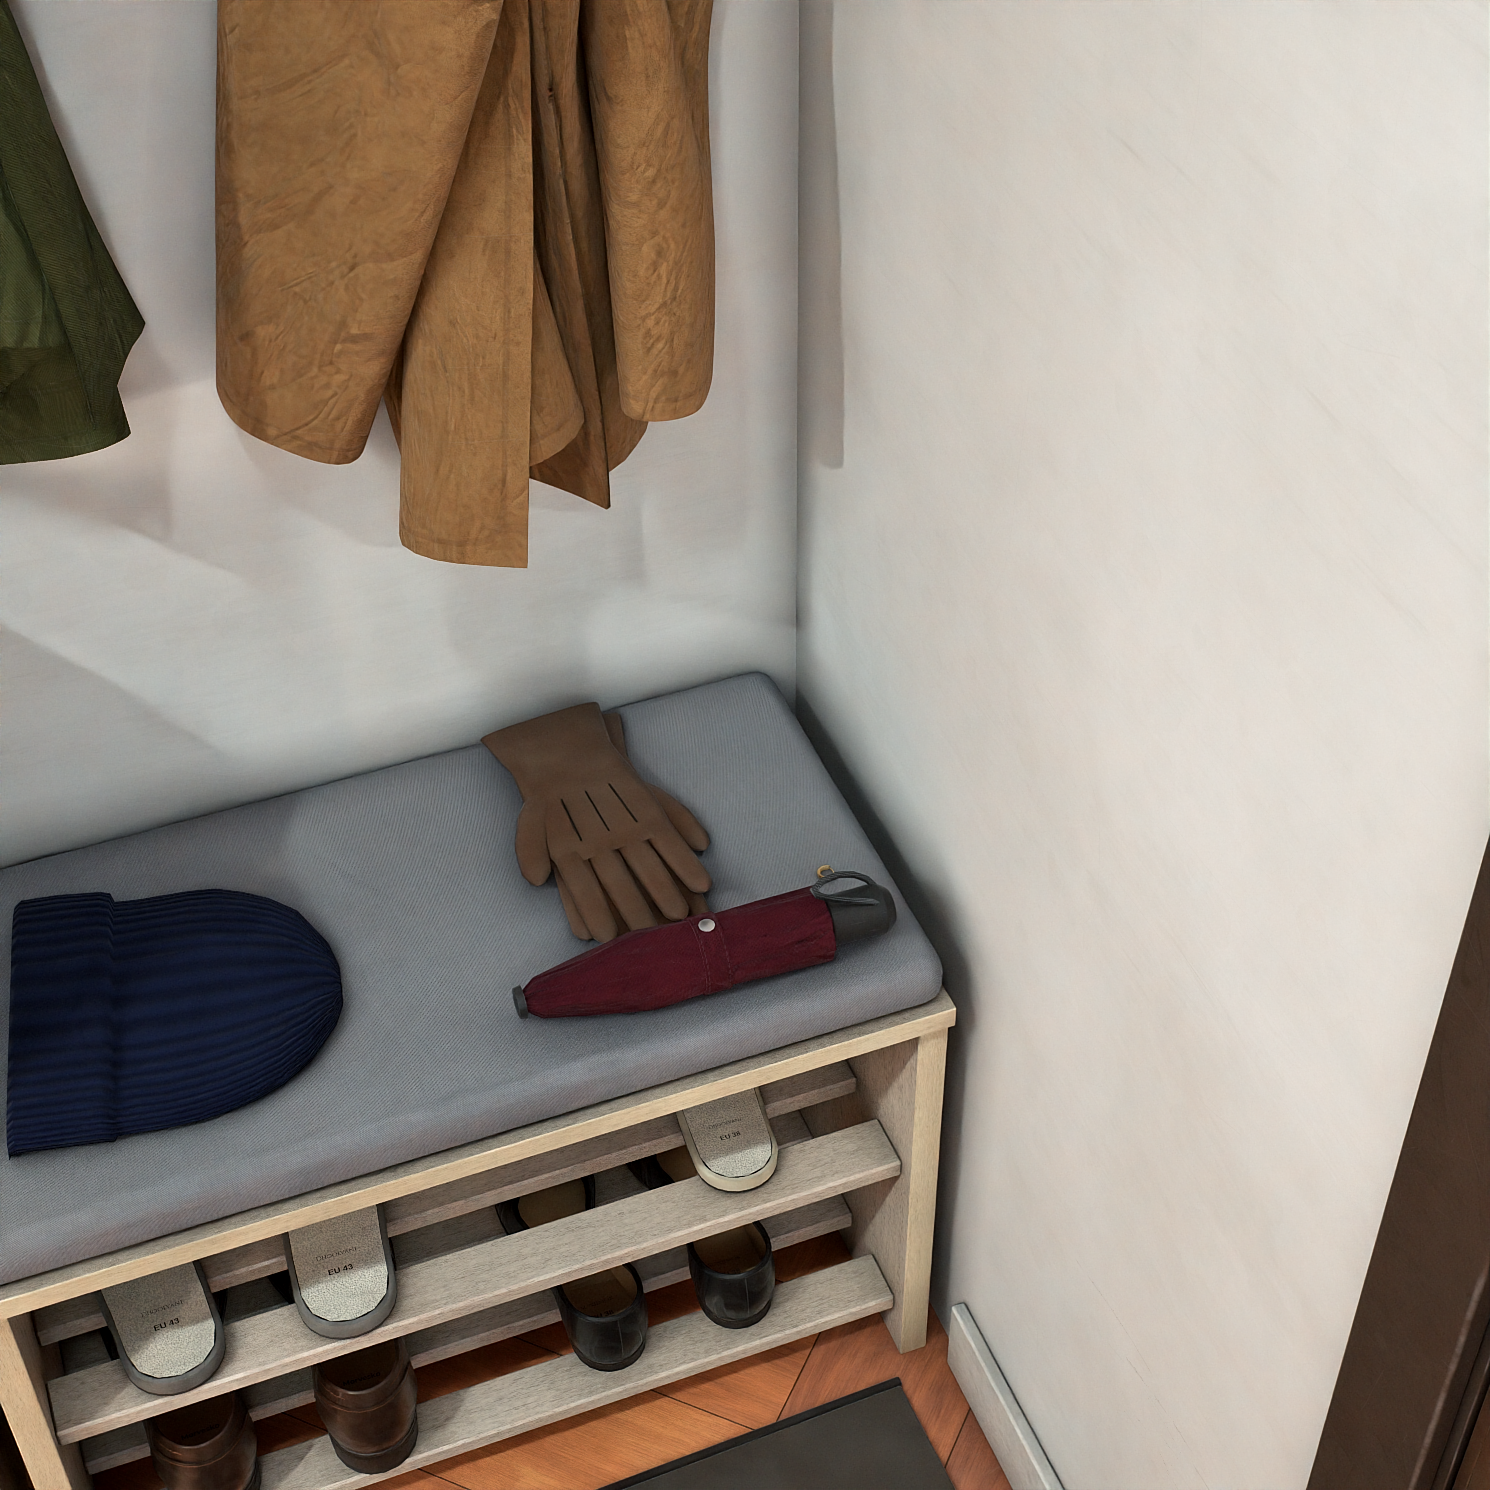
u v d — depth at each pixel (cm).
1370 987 112.0
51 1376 172.1
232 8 129.3
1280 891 118.2
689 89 144.2
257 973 158.4
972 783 155.4
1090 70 115.0
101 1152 150.4
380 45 125.6
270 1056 153.5
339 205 133.2
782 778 174.2
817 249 157.3
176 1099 151.3
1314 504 105.6
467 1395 183.2
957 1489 183.6
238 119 133.1
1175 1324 146.0
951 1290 189.2
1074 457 127.9
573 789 170.0
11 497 151.3
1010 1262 173.3
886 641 164.3
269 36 128.9
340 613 166.6
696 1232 173.8
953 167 133.2
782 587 180.1
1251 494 110.7
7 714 161.8
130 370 148.6
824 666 179.0
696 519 172.8
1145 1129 142.6
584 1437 187.2
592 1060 155.4
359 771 176.5
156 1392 163.4
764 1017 158.3
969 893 161.4
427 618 169.7
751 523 174.9
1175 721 124.5
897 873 175.1
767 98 152.7
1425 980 107.0
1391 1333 115.9
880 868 167.8
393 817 171.7
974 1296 183.8
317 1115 152.3
